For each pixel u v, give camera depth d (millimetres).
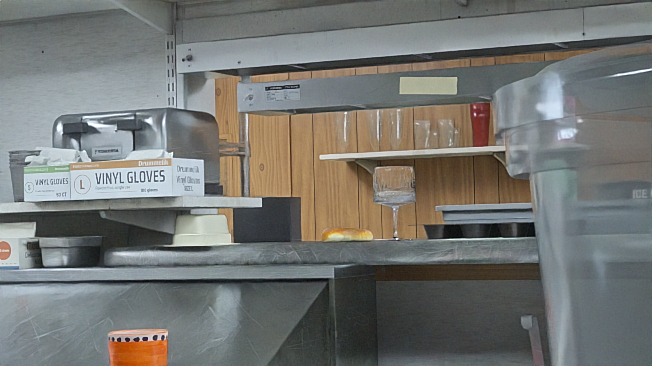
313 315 2551
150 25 3130
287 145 5973
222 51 3086
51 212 3081
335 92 3061
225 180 7931
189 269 2736
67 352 2582
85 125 2979
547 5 2817
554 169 5221
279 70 3189
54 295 2823
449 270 2872
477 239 2709
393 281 2963
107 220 3272
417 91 2979
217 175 3106
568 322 2801
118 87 3266
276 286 2641
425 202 5715
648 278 2699
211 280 2921
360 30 2946
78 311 2731
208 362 2431
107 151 2972
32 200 2905
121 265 2936
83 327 2662
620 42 2856
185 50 3126
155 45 3225
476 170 5625
